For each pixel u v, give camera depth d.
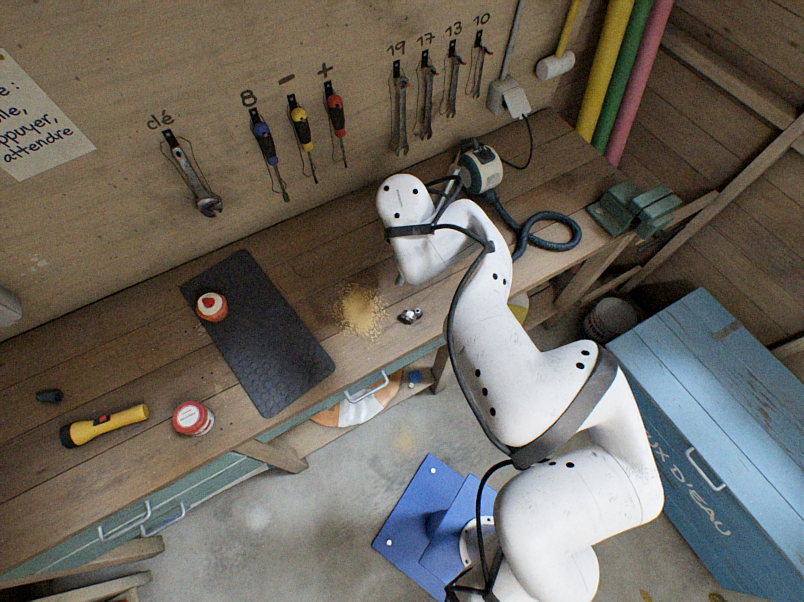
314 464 1.727
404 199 0.560
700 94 1.351
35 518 0.877
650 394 1.349
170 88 0.779
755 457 1.261
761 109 1.185
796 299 1.371
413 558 1.565
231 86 0.833
